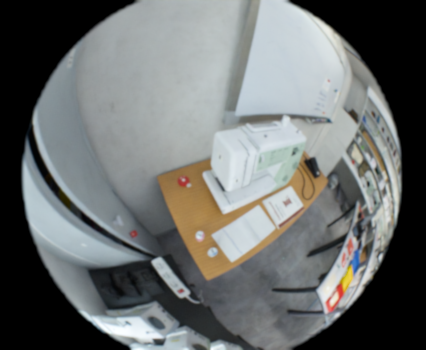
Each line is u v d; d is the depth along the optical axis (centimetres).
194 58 29.8
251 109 54.5
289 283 100.7
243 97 47.4
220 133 37.5
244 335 51.6
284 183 61.5
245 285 103.2
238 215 55.1
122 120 34.5
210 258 43.6
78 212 20.6
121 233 31.5
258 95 49.4
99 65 14.4
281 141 40.9
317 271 104.5
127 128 37.8
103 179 39.4
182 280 48.4
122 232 33.0
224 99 48.6
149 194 70.4
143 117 38.5
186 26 17.7
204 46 26.9
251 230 51.2
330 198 183.4
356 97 86.8
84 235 15.9
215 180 53.0
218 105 49.8
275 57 34.0
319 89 61.4
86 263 27.4
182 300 41.2
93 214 18.8
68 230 11.8
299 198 63.6
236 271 113.2
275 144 39.7
